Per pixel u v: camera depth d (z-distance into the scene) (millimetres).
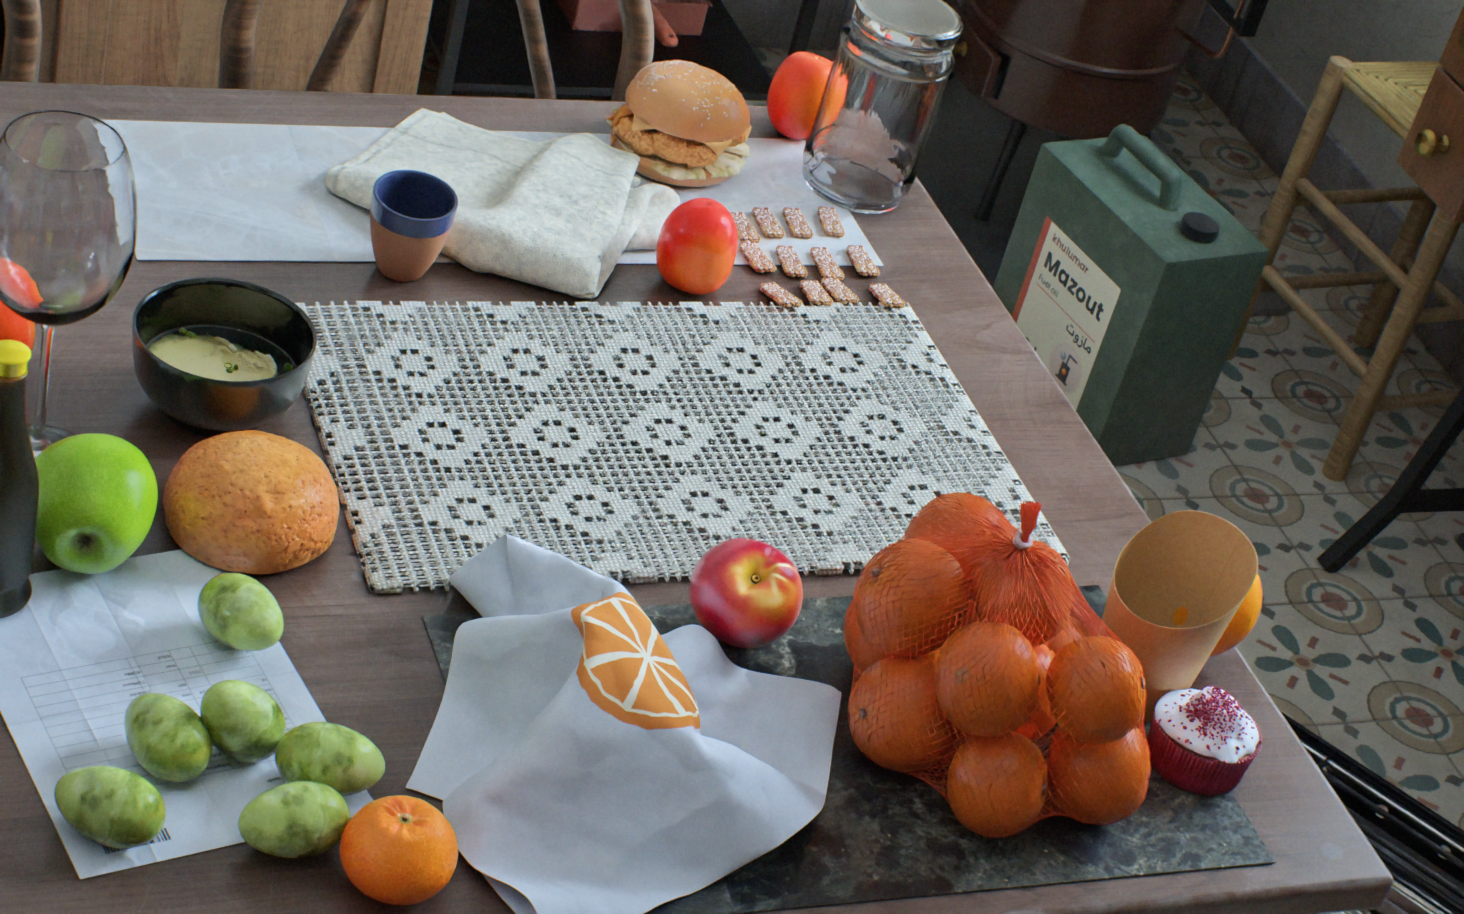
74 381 1696
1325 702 2994
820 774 1551
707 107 2035
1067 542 1801
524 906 1415
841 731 1589
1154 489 3262
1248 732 1616
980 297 2035
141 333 1684
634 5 2275
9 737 1432
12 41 2097
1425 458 3133
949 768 1533
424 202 1876
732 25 3745
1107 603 1644
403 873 1370
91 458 1518
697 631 1588
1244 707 1699
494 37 3557
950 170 3795
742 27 3940
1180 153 4011
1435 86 2967
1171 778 1617
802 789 1494
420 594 1605
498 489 1699
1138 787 1540
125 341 1742
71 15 3053
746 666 1617
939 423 1870
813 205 2087
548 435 1758
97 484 1510
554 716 1448
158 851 1390
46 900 1347
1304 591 3159
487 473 1709
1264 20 4066
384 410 1737
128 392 1699
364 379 1769
